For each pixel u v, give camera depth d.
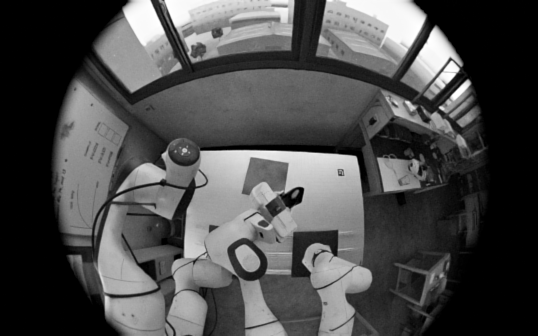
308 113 1.099
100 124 0.466
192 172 0.238
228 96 0.907
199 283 0.292
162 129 1.197
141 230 0.978
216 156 0.884
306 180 0.815
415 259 1.026
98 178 0.499
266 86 0.833
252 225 0.327
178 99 0.846
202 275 0.301
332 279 0.292
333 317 0.207
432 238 1.138
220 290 1.189
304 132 1.394
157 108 0.877
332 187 0.795
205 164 0.867
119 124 0.692
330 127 1.270
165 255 0.992
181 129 1.257
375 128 0.828
